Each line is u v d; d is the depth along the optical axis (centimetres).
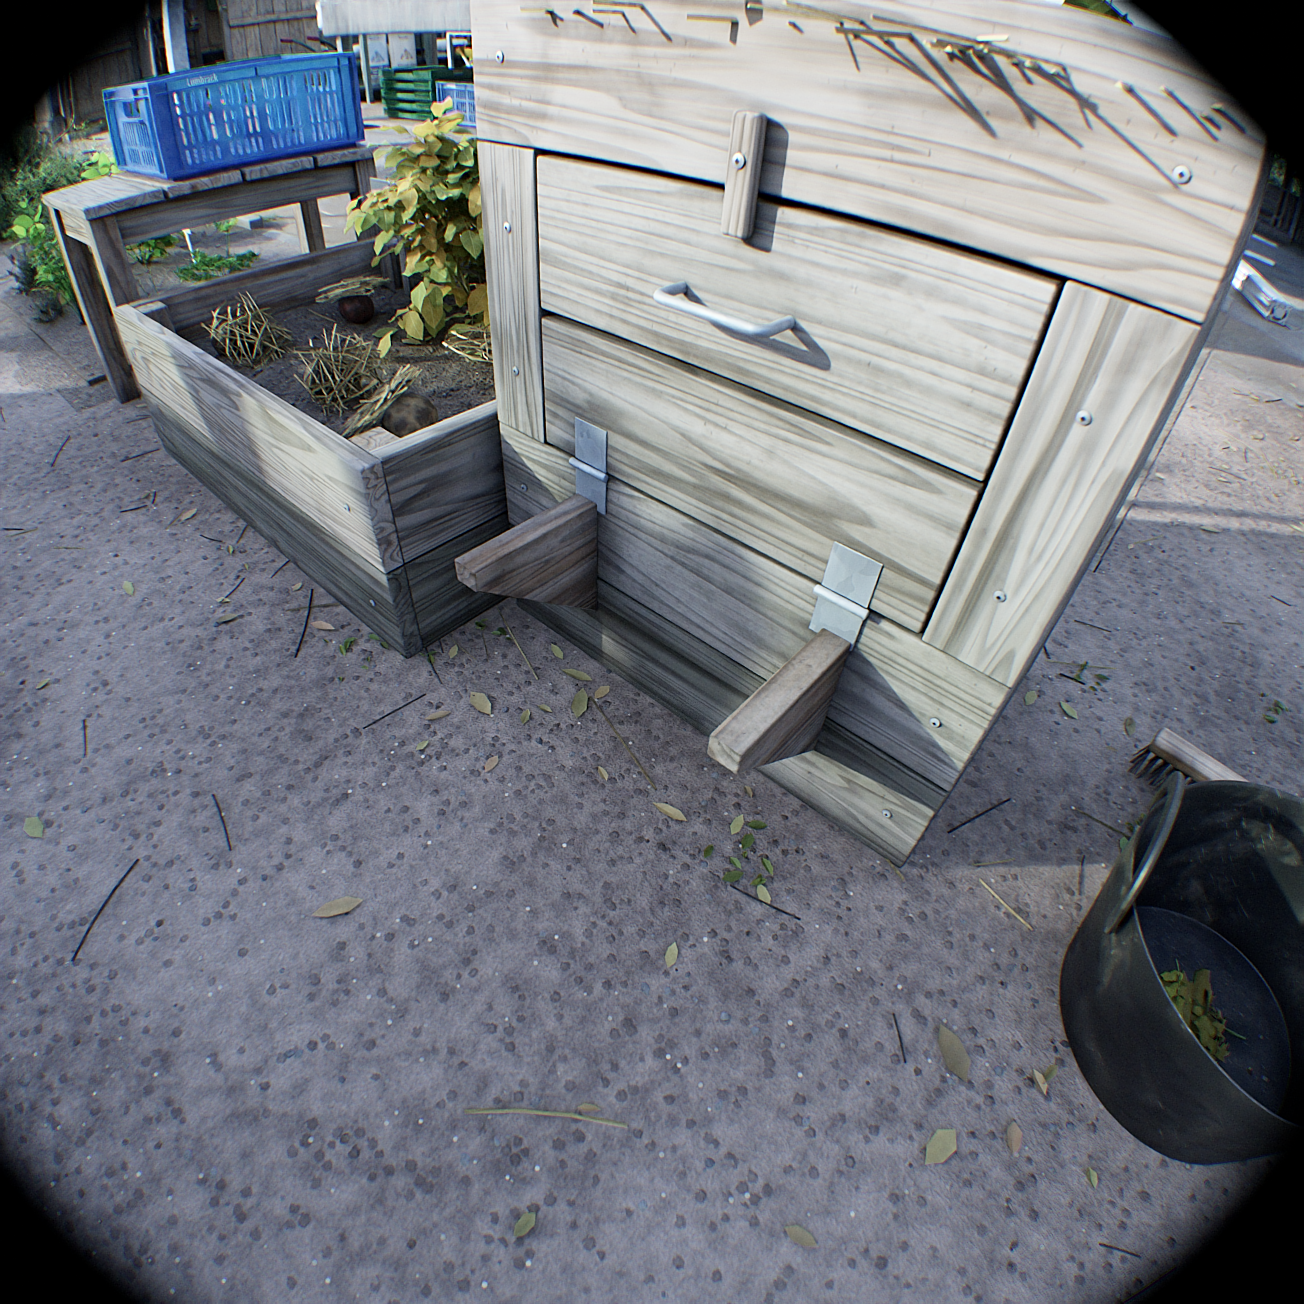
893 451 51.0
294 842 71.9
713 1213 50.9
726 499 63.1
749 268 50.0
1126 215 33.4
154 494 116.0
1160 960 66.0
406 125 284.3
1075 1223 49.7
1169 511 129.1
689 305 50.7
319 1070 56.6
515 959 64.7
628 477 70.2
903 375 46.7
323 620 95.8
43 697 83.4
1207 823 63.0
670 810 76.7
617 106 49.7
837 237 44.6
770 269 49.0
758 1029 61.0
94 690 84.8
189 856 69.9
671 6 42.8
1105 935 54.6
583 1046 59.6
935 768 62.8
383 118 304.6
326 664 90.0
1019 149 35.1
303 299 129.9
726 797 78.5
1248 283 269.2
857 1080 58.3
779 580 64.0
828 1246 49.3
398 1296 45.6
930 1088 57.8
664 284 55.6
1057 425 41.6
